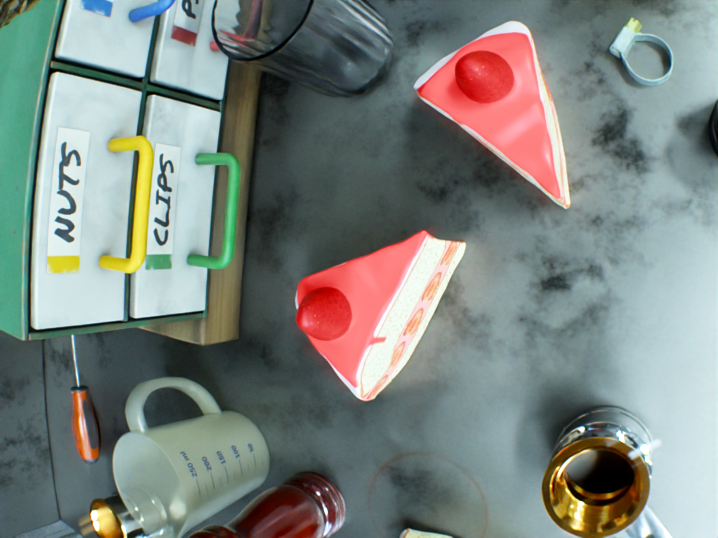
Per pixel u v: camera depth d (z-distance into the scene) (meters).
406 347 0.312
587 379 0.279
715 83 0.237
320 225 0.353
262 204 0.374
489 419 0.306
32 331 0.236
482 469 0.308
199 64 0.306
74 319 0.252
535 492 0.293
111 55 0.248
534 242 0.291
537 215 0.290
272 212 0.371
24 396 0.504
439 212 0.316
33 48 0.224
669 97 0.251
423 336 0.323
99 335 0.470
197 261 0.317
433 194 0.317
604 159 0.271
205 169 0.325
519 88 0.226
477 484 0.310
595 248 0.275
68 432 0.512
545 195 0.287
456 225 0.312
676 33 0.245
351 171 0.342
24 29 0.231
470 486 0.312
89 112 0.244
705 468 0.246
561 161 0.266
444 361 0.318
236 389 0.392
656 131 0.256
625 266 0.268
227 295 0.370
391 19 0.324
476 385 0.309
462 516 0.314
